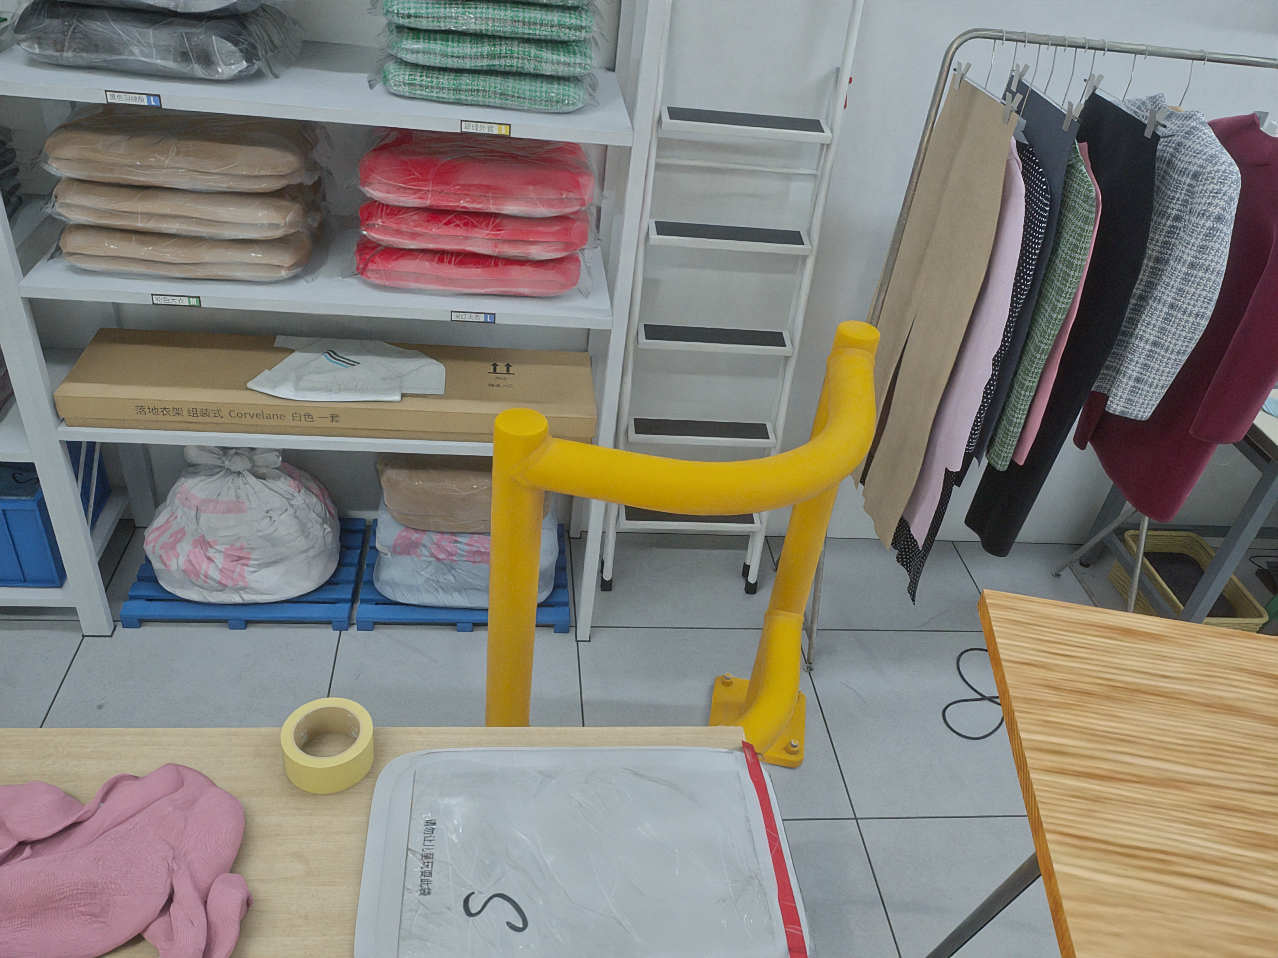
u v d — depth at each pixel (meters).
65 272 1.968
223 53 1.772
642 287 2.531
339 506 2.841
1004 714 1.168
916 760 2.417
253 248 1.983
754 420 2.804
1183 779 1.087
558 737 1.283
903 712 2.538
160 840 1.077
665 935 1.070
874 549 3.068
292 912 1.058
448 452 2.227
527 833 1.151
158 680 2.355
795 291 2.483
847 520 3.056
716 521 2.688
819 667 2.633
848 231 2.495
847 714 2.511
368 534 2.860
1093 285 2.070
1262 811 1.064
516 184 1.945
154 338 2.280
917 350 2.225
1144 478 2.399
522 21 1.784
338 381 2.209
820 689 2.570
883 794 2.324
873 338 1.809
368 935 1.040
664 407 2.750
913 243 2.250
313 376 2.193
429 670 2.474
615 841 1.156
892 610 2.849
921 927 2.062
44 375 2.037
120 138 1.860
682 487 1.447
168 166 1.857
